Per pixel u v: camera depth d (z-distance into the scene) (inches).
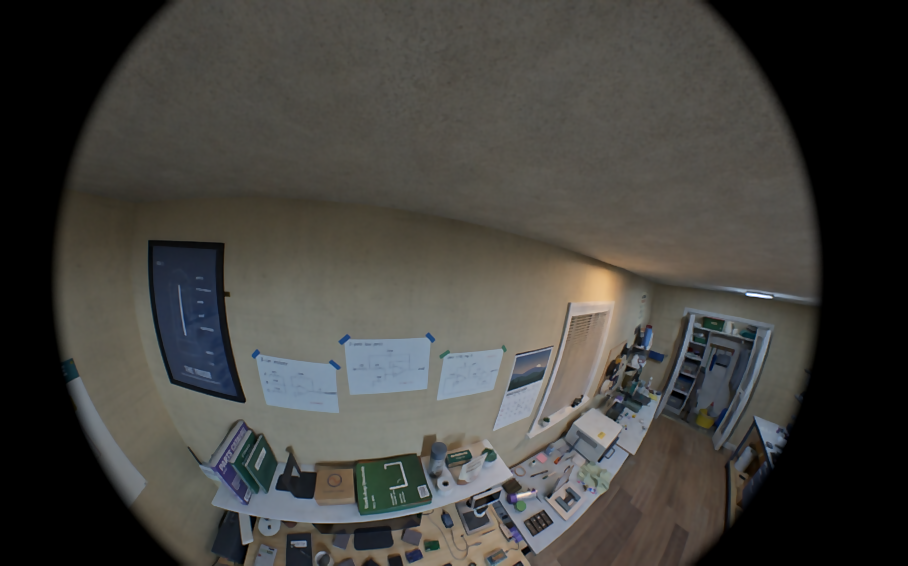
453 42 2.52
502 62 2.91
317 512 10.67
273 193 13.38
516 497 24.52
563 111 4.00
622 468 36.47
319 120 5.36
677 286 64.96
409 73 3.60
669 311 68.97
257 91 2.93
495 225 22.42
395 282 20.35
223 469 6.84
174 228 9.32
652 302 79.52
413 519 17.52
